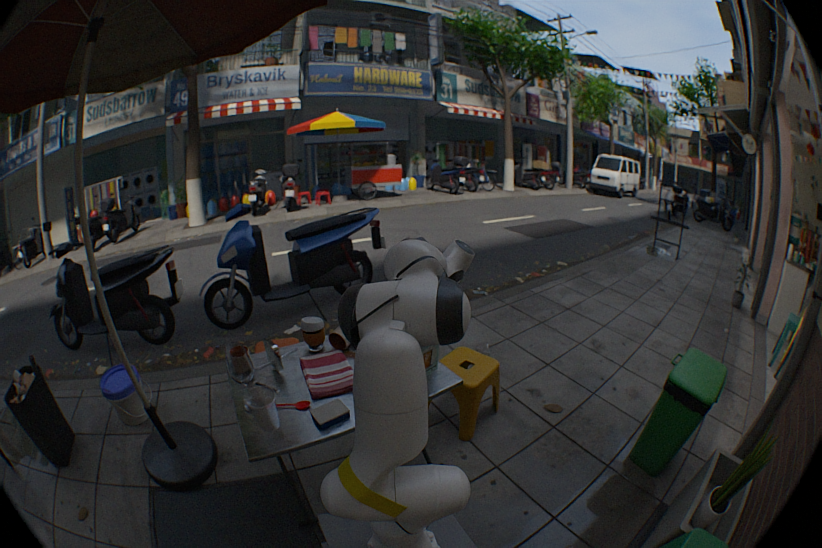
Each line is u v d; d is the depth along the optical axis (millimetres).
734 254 3704
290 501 962
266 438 728
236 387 923
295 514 901
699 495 378
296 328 2577
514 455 1199
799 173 1915
